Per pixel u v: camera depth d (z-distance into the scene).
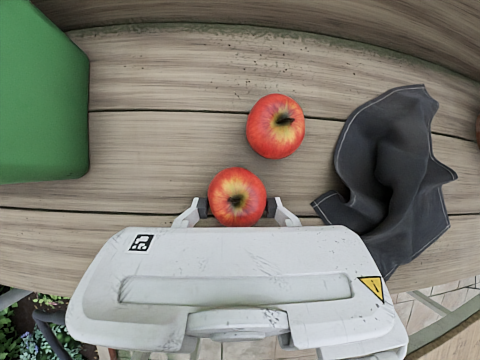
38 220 0.185
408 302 1.189
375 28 0.168
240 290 0.086
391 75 0.200
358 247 0.105
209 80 0.187
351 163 0.202
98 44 0.176
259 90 0.192
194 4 0.156
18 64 0.096
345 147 0.200
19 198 0.181
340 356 0.069
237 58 0.187
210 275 0.090
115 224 0.192
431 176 0.189
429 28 0.147
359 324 0.069
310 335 0.067
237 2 0.154
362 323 0.070
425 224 0.215
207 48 0.184
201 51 0.184
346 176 0.199
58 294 0.193
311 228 0.119
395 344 0.070
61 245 0.189
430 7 0.121
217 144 0.193
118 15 0.161
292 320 0.072
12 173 0.103
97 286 0.078
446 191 0.217
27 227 0.185
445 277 0.229
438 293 1.210
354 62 0.196
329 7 0.151
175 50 0.182
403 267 0.220
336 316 0.073
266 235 0.113
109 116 0.183
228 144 0.194
